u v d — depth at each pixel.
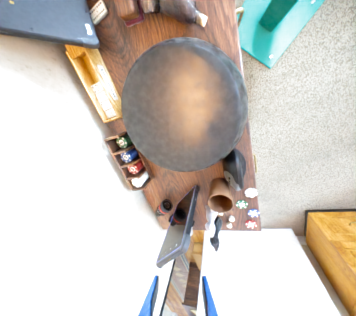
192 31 0.285
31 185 0.262
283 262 1.177
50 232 0.276
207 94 0.253
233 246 1.433
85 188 0.356
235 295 1.089
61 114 0.334
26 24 0.241
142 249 0.510
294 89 0.902
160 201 0.549
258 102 0.985
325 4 0.714
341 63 0.797
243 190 0.430
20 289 0.227
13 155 0.247
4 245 0.220
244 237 1.480
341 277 0.921
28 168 0.262
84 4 0.290
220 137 0.283
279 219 1.405
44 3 0.255
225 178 0.427
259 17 0.785
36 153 0.277
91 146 0.393
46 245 0.267
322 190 1.161
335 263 0.956
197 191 0.429
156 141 0.325
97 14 0.306
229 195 0.356
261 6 0.764
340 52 0.778
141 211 0.543
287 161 1.123
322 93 0.877
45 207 0.275
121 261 0.417
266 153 1.135
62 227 0.295
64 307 0.275
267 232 1.448
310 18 0.748
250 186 0.418
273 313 0.943
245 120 0.278
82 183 0.351
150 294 0.136
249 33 0.825
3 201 0.227
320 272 1.151
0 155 0.233
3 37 0.263
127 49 0.330
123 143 0.408
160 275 0.583
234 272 1.227
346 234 0.980
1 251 0.216
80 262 0.315
